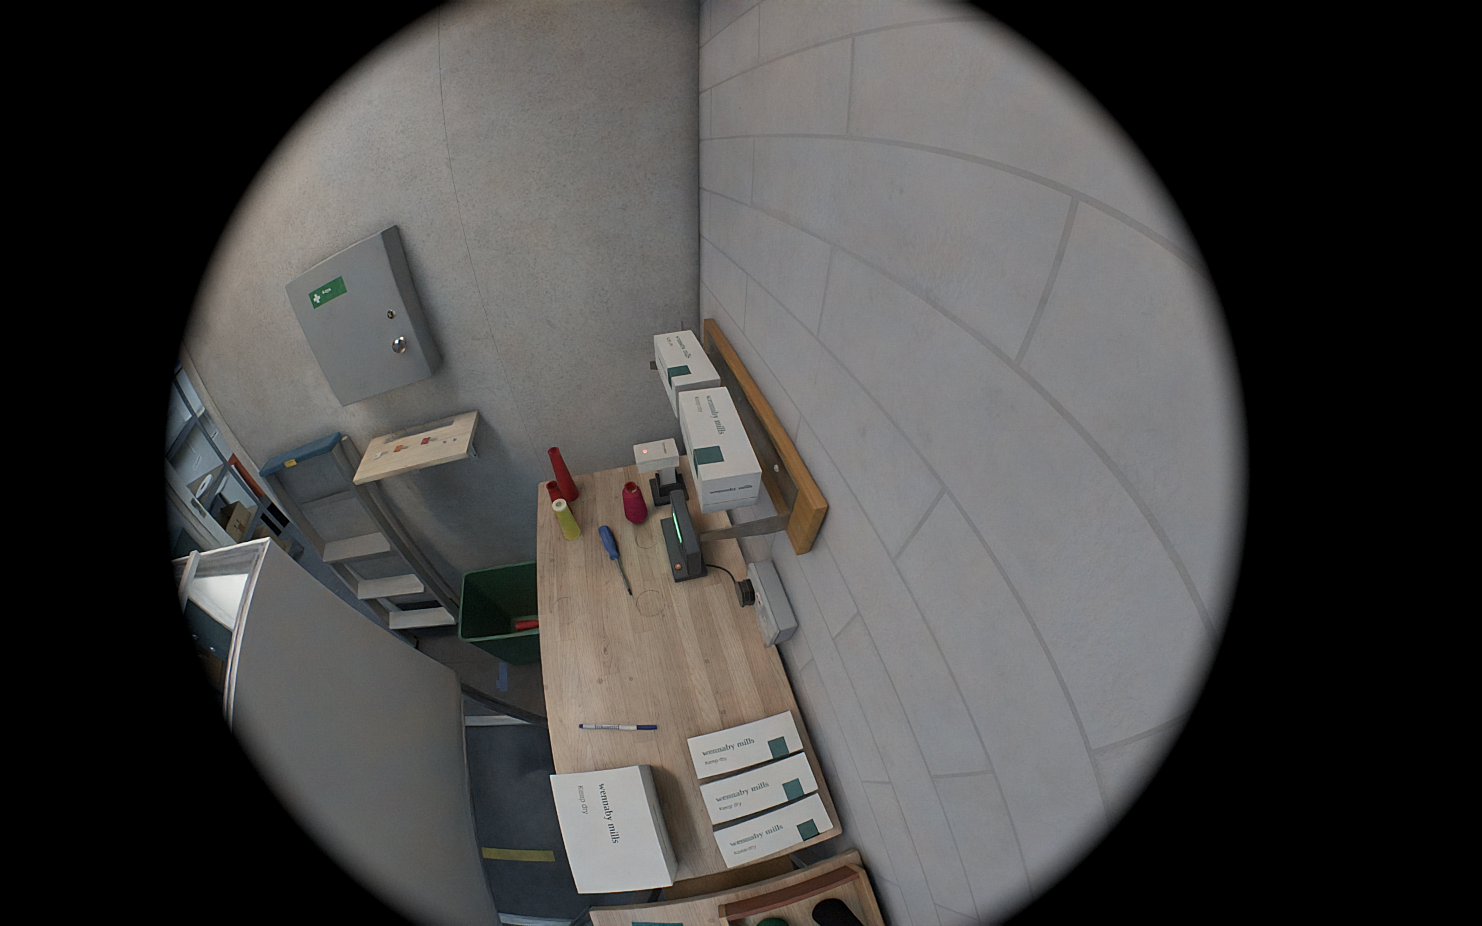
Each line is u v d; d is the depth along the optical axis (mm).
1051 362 142
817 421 436
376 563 1203
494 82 369
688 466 1062
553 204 607
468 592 1252
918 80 134
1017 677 180
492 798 991
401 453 790
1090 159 68
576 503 971
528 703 1306
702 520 939
